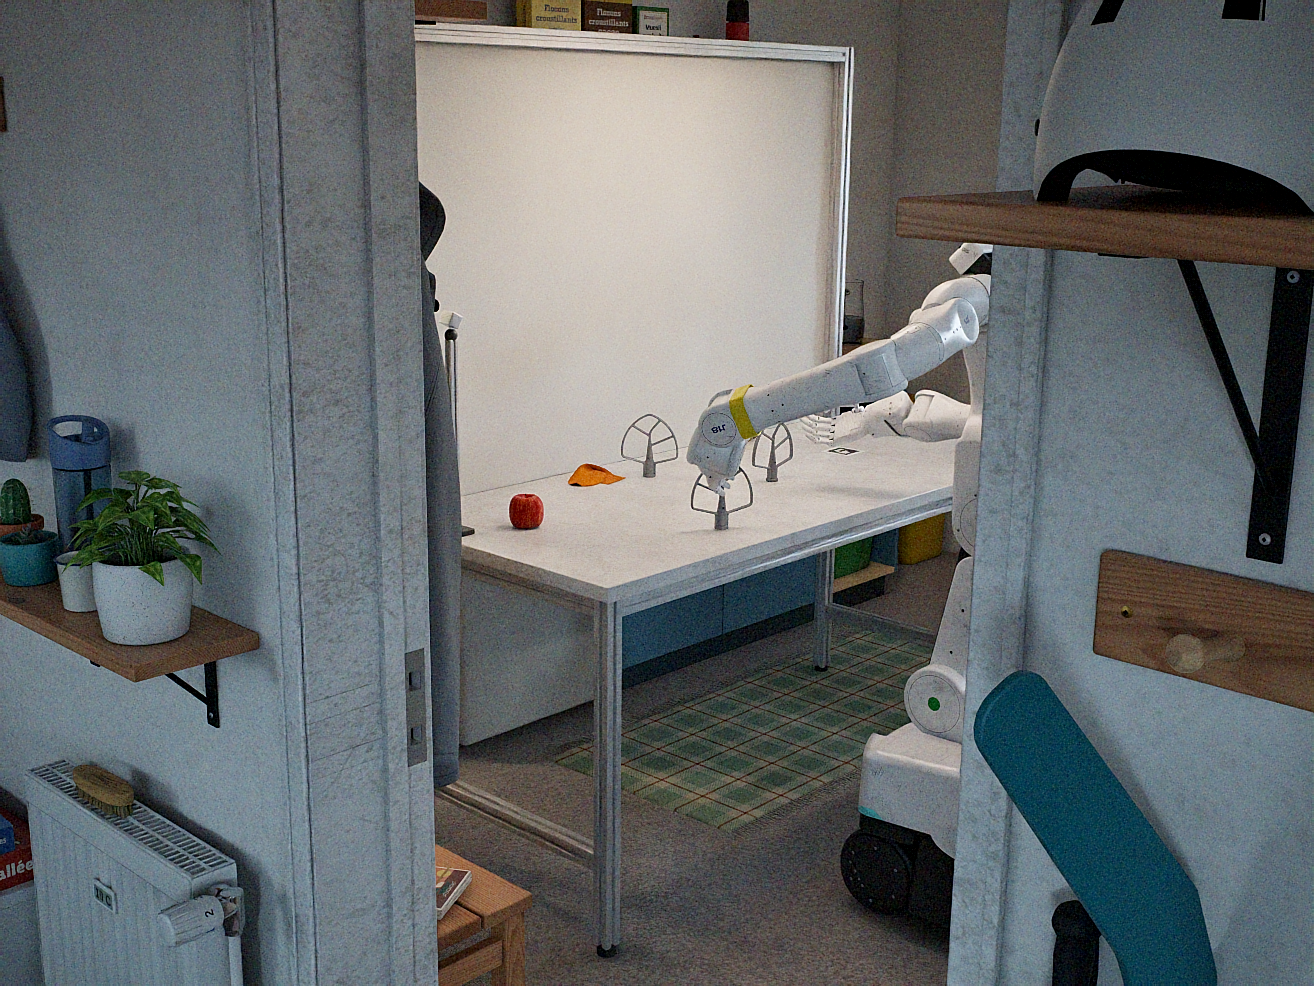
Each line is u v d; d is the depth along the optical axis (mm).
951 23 5677
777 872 3493
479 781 3943
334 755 1916
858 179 5817
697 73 3937
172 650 1854
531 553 3145
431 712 2028
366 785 1962
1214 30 738
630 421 3975
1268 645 1014
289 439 1796
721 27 5134
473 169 3459
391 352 1859
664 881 3446
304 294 1771
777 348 4368
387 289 1839
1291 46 730
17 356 2180
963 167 5741
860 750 4149
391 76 1806
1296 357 984
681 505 3539
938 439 3484
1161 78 748
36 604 2016
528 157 3571
